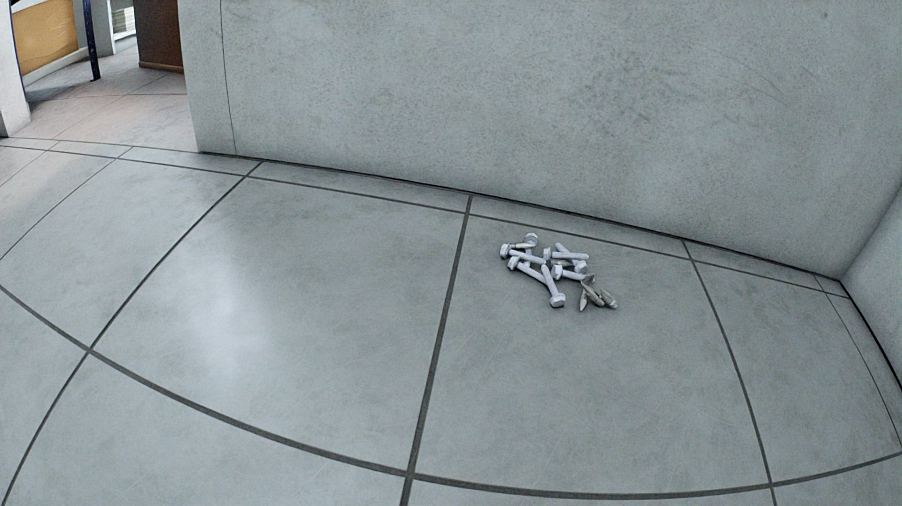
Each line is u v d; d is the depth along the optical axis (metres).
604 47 0.383
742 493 0.233
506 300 0.384
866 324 0.445
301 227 0.424
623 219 0.524
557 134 0.460
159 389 0.239
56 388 0.197
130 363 0.246
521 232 0.478
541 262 0.413
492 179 0.513
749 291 0.455
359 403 0.274
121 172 0.463
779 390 0.323
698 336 0.377
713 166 0.449
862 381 0.334
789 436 0.276
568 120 0.446
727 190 0.467
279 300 0.338
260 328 0.309
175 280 0.328
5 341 0.199
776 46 0.329
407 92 0.449
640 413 0.297
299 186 0.490
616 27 0.365
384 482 0.230
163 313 0.295
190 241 0.375
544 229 0.493
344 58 0.426
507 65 0.414
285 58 0.429
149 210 0.404
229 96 0.467
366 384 0.289
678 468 0.255
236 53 0.425
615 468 0.255
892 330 0.371
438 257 0.419
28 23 0.525
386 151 0.504
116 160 0.489
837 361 0.362
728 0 0.313
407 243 0.430
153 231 0.376
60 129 0.578
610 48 0.382
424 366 0.311
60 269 0.293
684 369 0.339
